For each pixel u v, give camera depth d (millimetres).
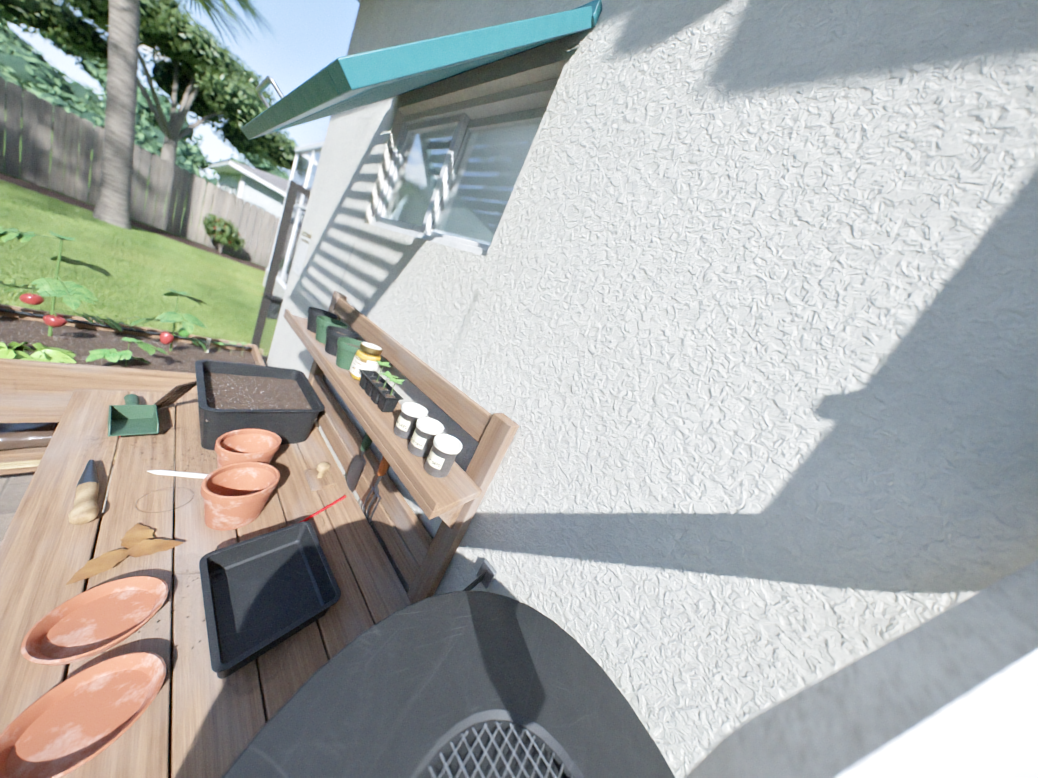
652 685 395
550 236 573
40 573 445
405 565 693
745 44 400
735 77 404
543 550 516
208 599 468
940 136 289
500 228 663
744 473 357
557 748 274
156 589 478
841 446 310
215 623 447
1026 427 246
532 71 654
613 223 494
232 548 554
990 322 262
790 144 360
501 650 334
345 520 784
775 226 361
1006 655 156
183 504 633
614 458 455
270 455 767
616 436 457
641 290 455
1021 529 243
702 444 386
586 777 262
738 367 370
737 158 393
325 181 1484
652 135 467
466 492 524
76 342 1144
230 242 7131
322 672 251
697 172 422
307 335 881
